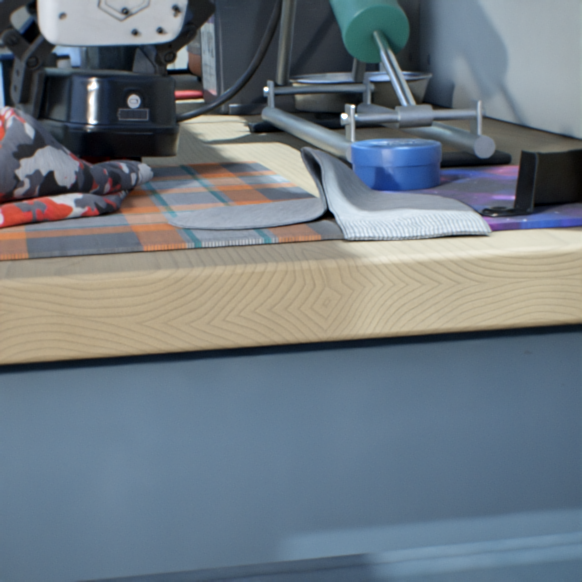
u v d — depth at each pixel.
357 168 0.865
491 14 1.352
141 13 0.933
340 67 1.513
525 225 0.724
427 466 0.713
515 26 1.287
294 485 0.702
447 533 0.722
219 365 0.682
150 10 0.935
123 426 0.680
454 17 1.470
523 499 0.726
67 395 0.672
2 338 0.637
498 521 0.726
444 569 0.555
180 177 0.961
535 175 0.742
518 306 0.678
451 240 0.700
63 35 0.915
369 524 0.713
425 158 0.852
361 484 0.708
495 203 0.789
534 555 0.562
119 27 0.931
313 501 0.705
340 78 1.499
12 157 0.757
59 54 1.204
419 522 0.718
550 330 0.710
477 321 0.676
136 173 0.865
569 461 0.726
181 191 0.889
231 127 1.368
